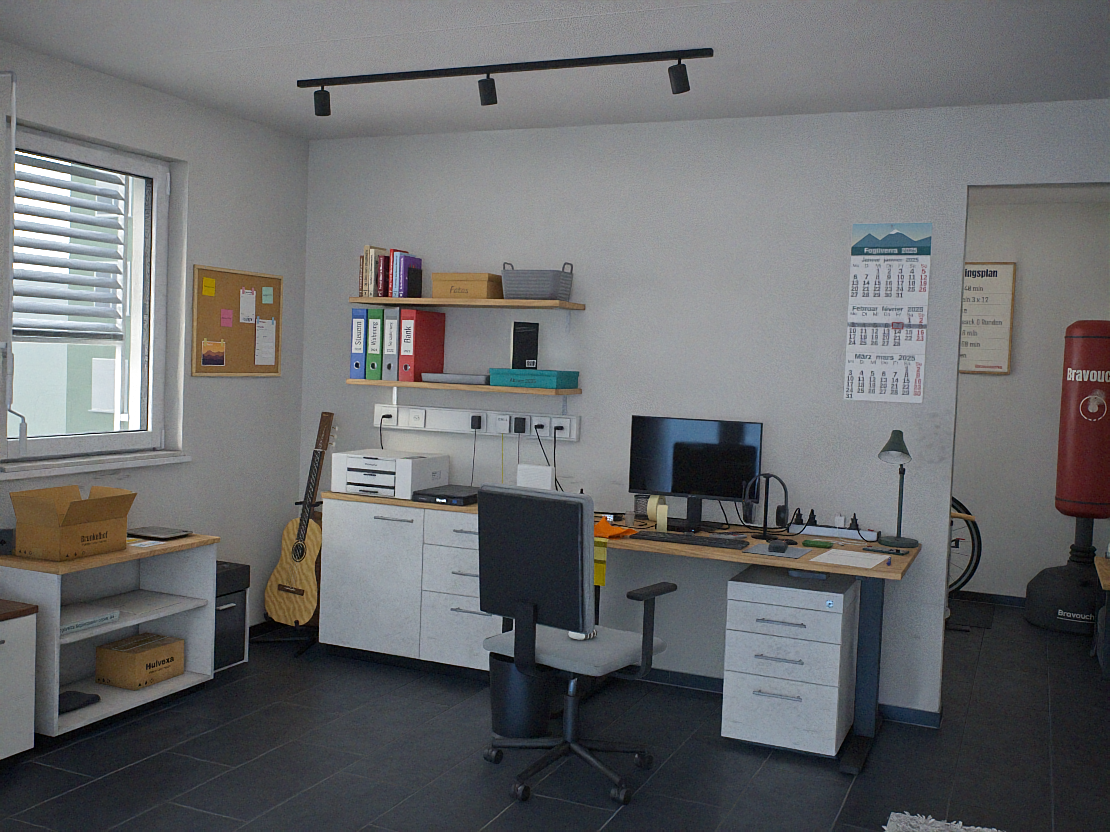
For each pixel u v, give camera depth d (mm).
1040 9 3052
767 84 3984
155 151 4475
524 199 4940
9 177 3946
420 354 4908
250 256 5046
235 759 3674
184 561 4411
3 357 3947
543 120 4740
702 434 4430
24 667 3494
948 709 4525
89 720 3815
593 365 4828
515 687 3917
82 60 4026
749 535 4284
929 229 4248
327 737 3916
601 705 4399
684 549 3913
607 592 4830
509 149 4963
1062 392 6118
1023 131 4109
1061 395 6143
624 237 4754
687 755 3877
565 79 4026
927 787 3667
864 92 4044
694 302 4636
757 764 3817
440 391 5140
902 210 4290
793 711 3892
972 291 6630
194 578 4393
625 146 4741
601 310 4806
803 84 3964
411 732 4001
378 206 5249
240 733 3921
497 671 3947
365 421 5311
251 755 3715
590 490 4849
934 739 4149
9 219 3729
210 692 4369
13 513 3944
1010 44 3386
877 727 4161
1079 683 4986
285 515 5389
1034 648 5594
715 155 4583
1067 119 4048
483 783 3552
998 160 4146
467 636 4606
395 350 4894
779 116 4472
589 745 3653
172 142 4559
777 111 4401
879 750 4005
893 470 4330
